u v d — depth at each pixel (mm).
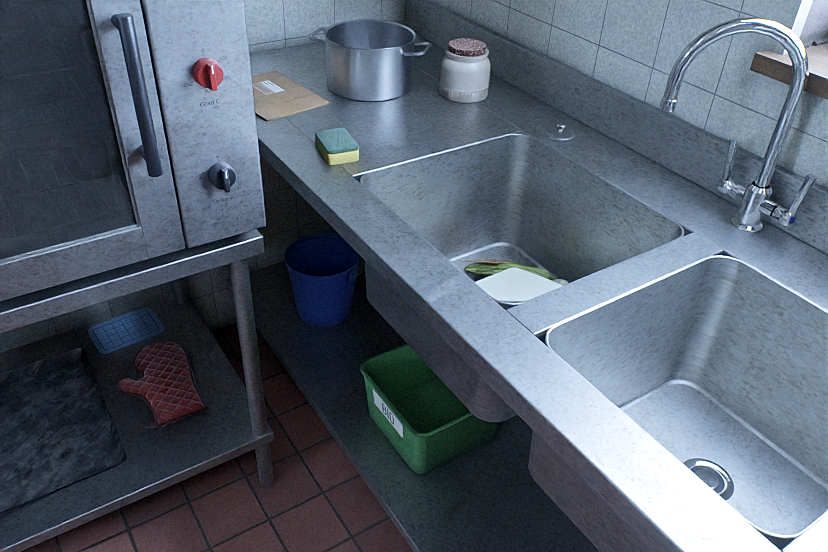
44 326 1958
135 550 1667
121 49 1016
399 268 1123
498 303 1070
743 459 1197
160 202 1175
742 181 1298
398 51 1598
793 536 762
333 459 1902
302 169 1371
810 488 1154
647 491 799
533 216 1599
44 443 1654
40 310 1185
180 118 1118
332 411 1775
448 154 1466
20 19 935
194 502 1778
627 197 1350
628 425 877
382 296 1424
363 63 1588
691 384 1334
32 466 1601
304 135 1490
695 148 1362
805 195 1162
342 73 1620
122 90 1047
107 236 1155
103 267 1180
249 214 1285
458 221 1582
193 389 1782
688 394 1315
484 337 999
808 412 1151
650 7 1376
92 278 1232
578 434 863
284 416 2016
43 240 1108
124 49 966
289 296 2136
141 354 1872
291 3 1864
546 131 1541
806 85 1112
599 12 1485
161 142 1122
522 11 1678
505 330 1013
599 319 1085
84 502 1536
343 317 2040
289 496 1803
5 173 1025
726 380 1271
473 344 986
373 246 1169
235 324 2325
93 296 1226
